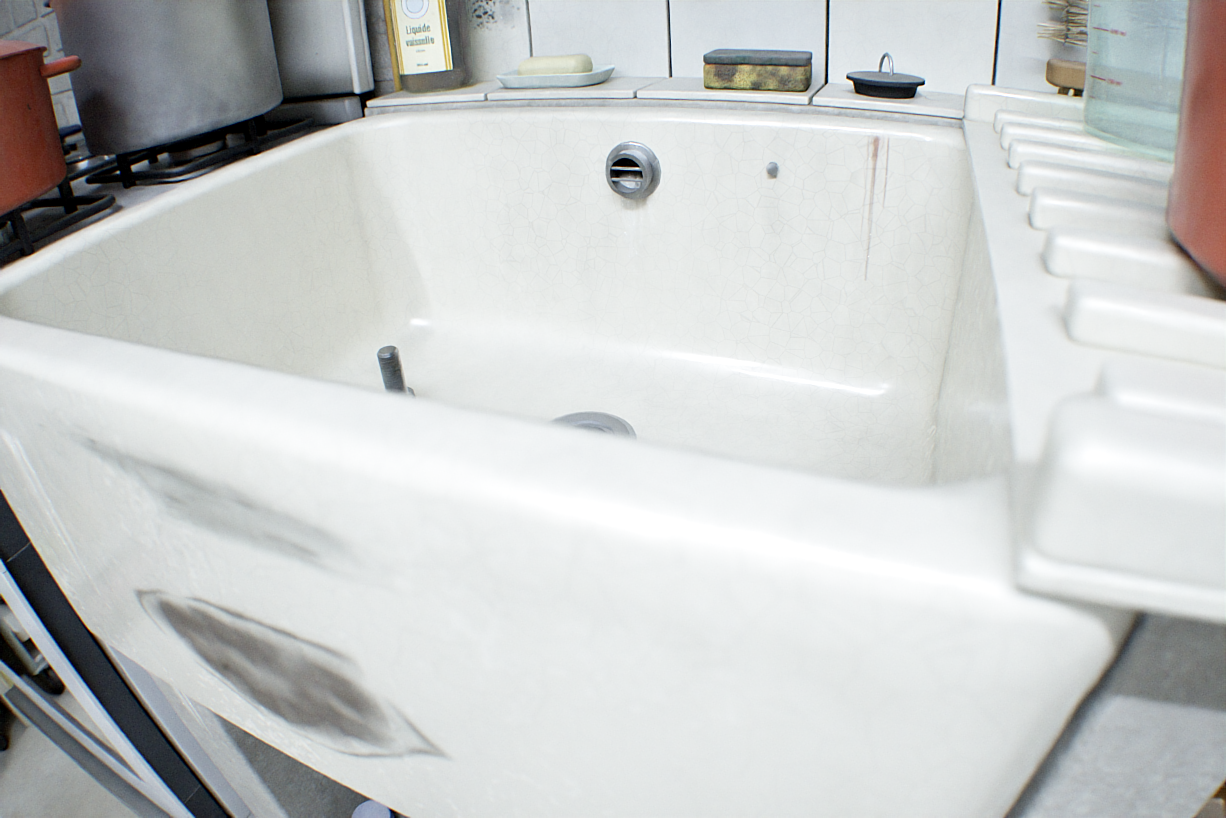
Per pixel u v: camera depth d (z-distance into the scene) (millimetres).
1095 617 131
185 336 522
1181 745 177
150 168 755
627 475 172
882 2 567
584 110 602
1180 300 182
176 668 385
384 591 221
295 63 806
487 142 644
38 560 508
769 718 180
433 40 671
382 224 711
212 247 532
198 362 239
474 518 179
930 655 145
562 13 684
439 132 657
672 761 210
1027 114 437
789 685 169
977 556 140
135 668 598
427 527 189
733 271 617
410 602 218
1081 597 124
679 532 158
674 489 166
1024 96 461
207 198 518
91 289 437
